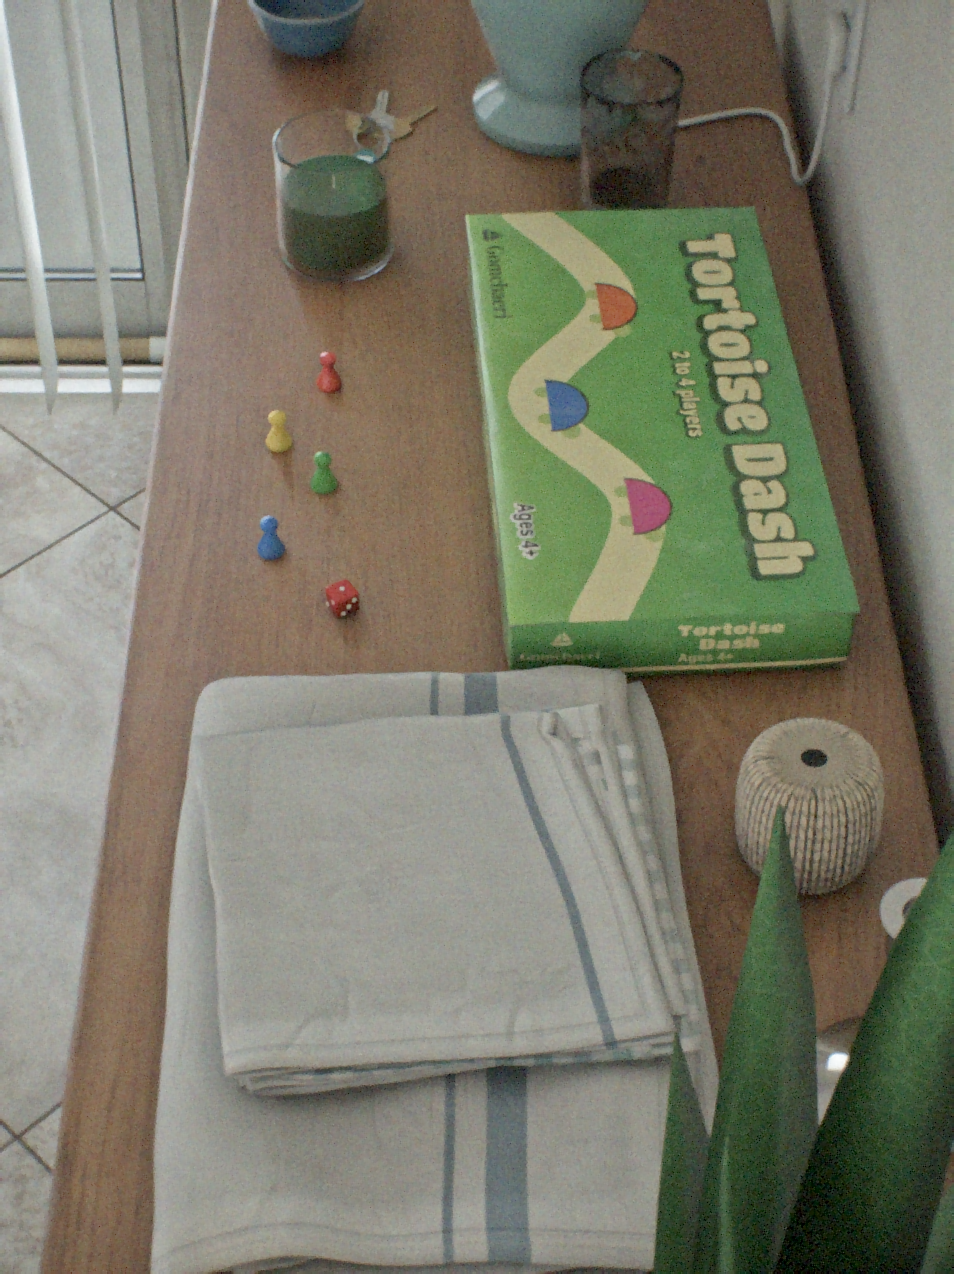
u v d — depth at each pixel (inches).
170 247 103.01
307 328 60.62
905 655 55.29
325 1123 42.17
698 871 47.63
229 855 44.88
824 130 63.97
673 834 47.82
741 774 46.39
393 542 54.71
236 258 62.82
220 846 45.02
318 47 69.35
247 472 56.46
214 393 58.64
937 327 51.68
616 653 50.85
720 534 52.15
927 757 52.81
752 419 55.09
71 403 111.47
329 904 44.33
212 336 60.33
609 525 52.33
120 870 47.48
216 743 47.07
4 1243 79.02
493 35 64.66
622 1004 42.99
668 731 50.44
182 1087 42.40
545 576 51.07
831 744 46.24
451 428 57.75
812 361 59.85
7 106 97.16
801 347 60.27
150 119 96.98
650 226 60.72
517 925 44.26
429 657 51.98
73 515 105.69
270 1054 41.56
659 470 53.74
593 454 54.12
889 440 57.23
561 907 44.63
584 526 52.29
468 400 58.55
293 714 48.93
